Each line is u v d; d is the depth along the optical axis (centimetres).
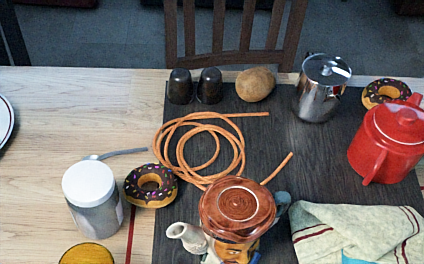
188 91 90.0
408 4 219.0
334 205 75.7
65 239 76.5
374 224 72.1
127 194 77.8
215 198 62.8
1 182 82.9
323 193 81.0
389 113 76.0
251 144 87.1
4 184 82.7
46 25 227.5
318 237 73.2
